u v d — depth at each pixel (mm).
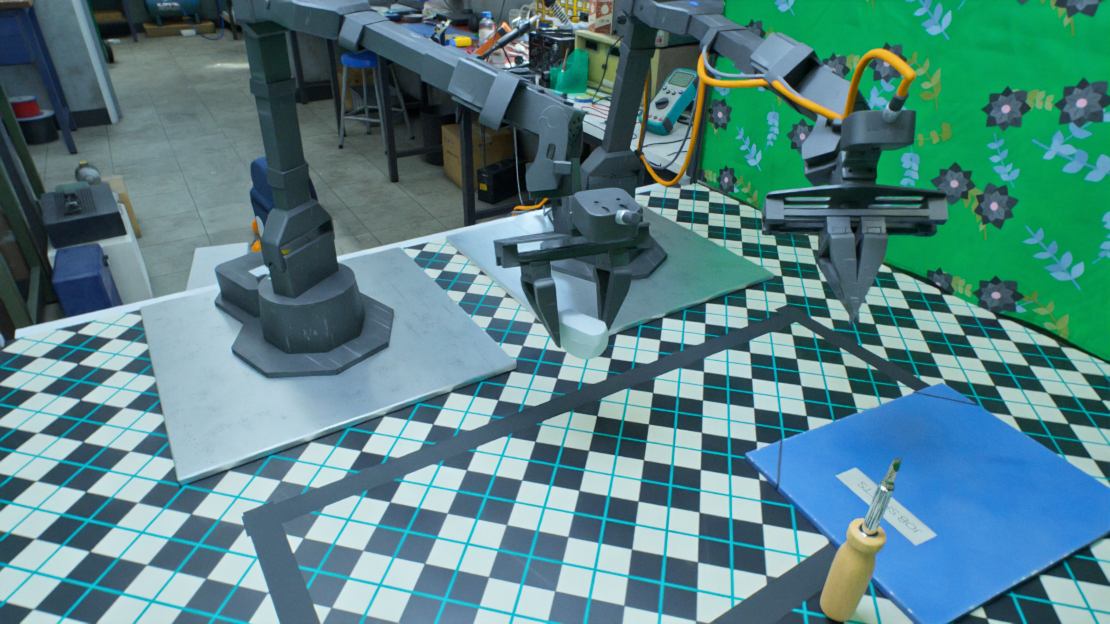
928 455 730
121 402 799
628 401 816
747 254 1172
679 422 784
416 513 660
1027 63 897
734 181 1397
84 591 580
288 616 562
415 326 935
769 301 1032
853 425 771
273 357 850
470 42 2872
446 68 614
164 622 556
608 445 749
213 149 4085
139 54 6596
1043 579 606
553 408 802
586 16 2373
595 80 2230
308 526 645
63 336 919
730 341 933
